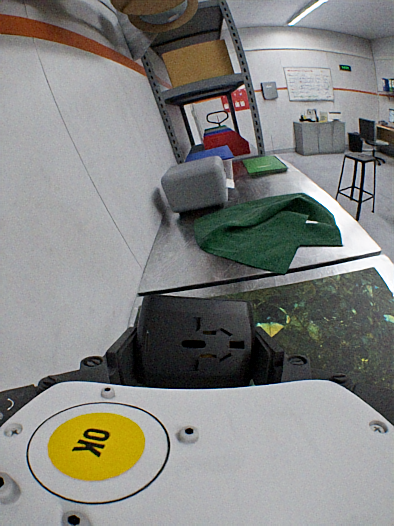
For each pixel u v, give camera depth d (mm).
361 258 301
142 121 542
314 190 498
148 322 99
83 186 269
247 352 99
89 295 257
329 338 216
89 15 191
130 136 449
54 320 188
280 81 2758
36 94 151
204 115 3434
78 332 221
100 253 297
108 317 288
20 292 151
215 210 545
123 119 414
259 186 595
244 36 2139
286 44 2125
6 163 133
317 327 233
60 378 64
